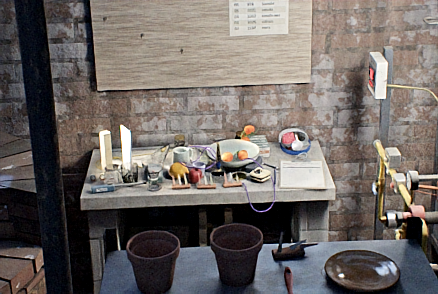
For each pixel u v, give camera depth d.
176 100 4.157
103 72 4.071
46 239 1.809
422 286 2.045
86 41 4.042
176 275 2.121
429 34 4.070
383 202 3.996
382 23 4.045
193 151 4.163
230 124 4.210
